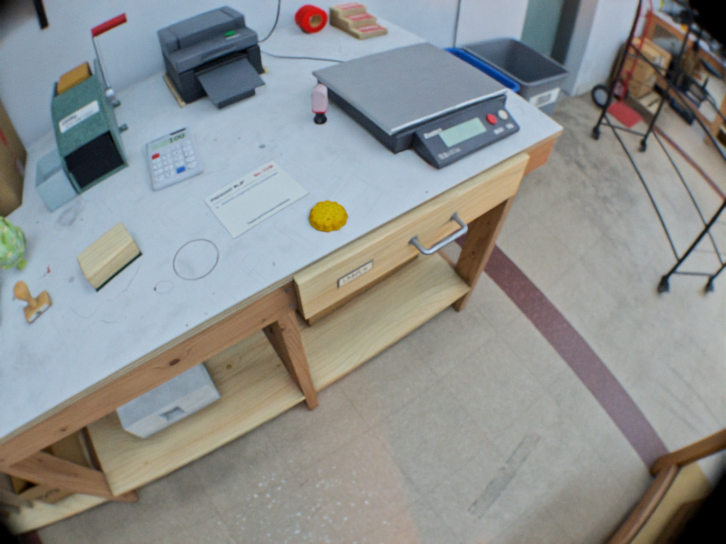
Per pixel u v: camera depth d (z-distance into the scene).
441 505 1.101
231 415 1.108
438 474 1.166
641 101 2.526
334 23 1.030
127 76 0.878
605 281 1.586
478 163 0.683
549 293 1.558
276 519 1.078
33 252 0.577
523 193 1.894
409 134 0.661
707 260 1.649
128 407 0.970
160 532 1.006
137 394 0.540
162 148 0.694
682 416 1.157
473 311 1.520
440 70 0.774
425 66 0.782
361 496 1.131
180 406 1.028
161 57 0.905
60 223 0.616
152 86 0.884
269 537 1.038
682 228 1.791
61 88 0.605
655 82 2.693
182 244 0.582
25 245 0.538
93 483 0.845
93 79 0.624
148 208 0.627
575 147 2.151
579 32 2.126
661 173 2.081
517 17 1.575
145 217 0.616
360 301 1.335
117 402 0.521
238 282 0.543
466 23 1.450
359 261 0.610
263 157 0.691
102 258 0.519
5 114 0.636
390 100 0.696
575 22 2.093
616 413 1.226
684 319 1.439
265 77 0.864
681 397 1.211
